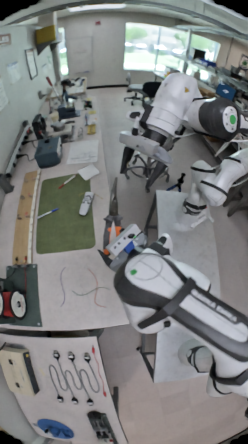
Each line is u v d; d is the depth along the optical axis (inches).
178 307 7.26
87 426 14.11
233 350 5.08
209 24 49.33
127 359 46.77
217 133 11.39
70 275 29.92
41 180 40.03
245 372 4.38
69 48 93.00
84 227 34.42
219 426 22.79
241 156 21.83
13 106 37.44
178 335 27.80
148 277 8.57
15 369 17.21
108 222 18.82
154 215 73.45
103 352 47.71
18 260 29.90
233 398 32.95
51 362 21.65
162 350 26.34
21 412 12.82
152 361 46.46
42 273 29.64
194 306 7.21
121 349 48.60
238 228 72.53
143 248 16.90
